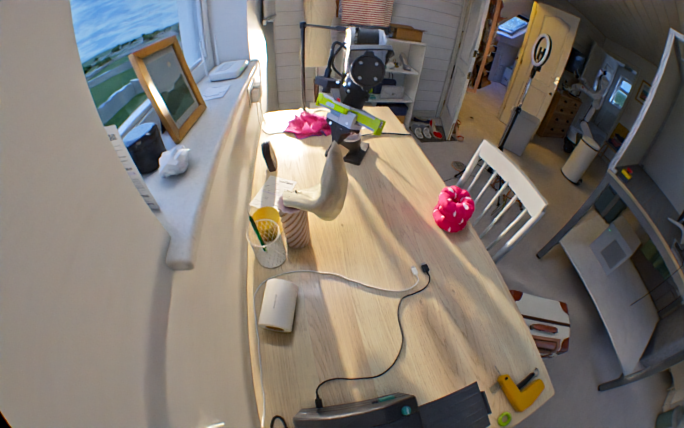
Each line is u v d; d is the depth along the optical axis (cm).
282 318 40.7
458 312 49.7
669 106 62.1
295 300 46.3
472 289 54.3
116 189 14.8
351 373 38.8
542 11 188.1
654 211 61.0
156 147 31.6
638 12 66.2
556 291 122.0
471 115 318.5
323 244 62.1
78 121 9.4
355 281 54.7
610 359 70.8
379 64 38.2
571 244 125.5
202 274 31.8
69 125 8.4
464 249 63.7
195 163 35.4
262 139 95.9
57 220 7.1
